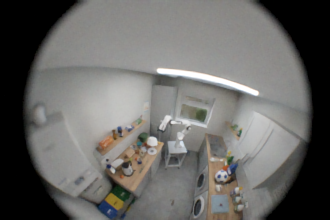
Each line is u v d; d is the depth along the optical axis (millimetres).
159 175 1756
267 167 310
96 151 766
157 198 1164
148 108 2010
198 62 398
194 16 81
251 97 1147
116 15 70
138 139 1771
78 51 165
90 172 436
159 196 1216
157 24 121
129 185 791
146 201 1056
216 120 2144
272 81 180
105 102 842
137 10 69
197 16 79
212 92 1946
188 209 928
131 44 233
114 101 983
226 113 1979
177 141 1732
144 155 1382
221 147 1787
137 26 124
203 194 936
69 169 247
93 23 66
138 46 258
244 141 850
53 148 167
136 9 66
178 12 77
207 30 115
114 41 186
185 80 2078
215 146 1864
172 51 302
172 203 1075
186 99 2440
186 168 2034
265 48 67
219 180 843
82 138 580
